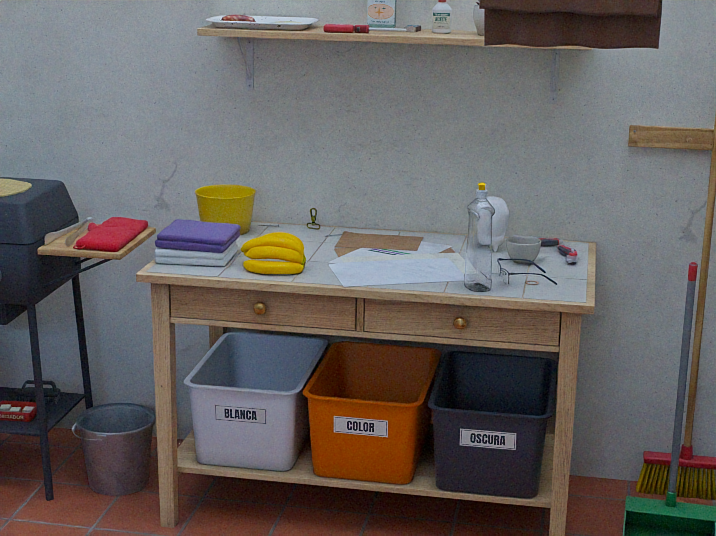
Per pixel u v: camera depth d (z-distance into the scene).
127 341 4.166
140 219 4.037
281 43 3.798
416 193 3.852
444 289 3.312
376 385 3.924
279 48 3.803
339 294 3.319
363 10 3.727
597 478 3.996
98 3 3.865
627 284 3.813
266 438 3.585
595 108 3.685
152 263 3.503
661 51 3.608
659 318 3.824
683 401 3.536
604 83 3.661
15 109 4.010
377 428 3.498
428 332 3.342
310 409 3.526
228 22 3.615
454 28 3.694
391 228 3.896
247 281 3.357
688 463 3.842
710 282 3.766
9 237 3.585
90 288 4.136
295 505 3.790
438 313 3.322
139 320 4.137
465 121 3.764
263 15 3.784
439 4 3.583
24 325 4.218
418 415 3.513
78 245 3.592
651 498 3.870
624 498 3.867
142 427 3.784
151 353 4.162
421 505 3.802
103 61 3.913
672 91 3.633
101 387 4.230
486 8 2.728
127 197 4.024
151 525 3.658
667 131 3.647
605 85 3.662
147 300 4.112
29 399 3.992
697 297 3.786
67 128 3.996
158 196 4.005
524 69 3.691
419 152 3.815
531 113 3.722
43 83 3.969
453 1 3.673
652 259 3.778
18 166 4.062
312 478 3.579
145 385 4.199
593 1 2.671
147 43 3.872
